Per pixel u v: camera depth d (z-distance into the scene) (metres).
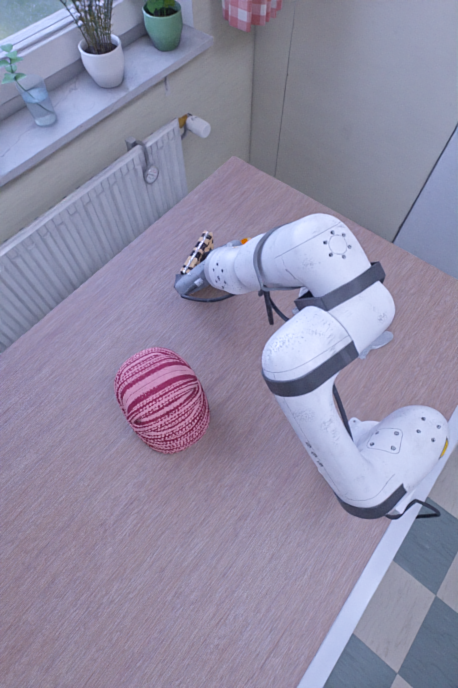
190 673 0.613
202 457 0.757
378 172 1.478
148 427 0.663
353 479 0.448
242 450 0.762
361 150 1.458
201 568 0.675
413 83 1.185
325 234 0.420
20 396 0.812
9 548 0.689
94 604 0.653
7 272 1.063
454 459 1.461
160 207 1.420
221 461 0.753
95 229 1.232
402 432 0.500
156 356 0.699
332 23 1.211
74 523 0.707
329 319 0.425
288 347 0.415
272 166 1.812
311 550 0.687
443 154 1.254
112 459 0.756
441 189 1.338
